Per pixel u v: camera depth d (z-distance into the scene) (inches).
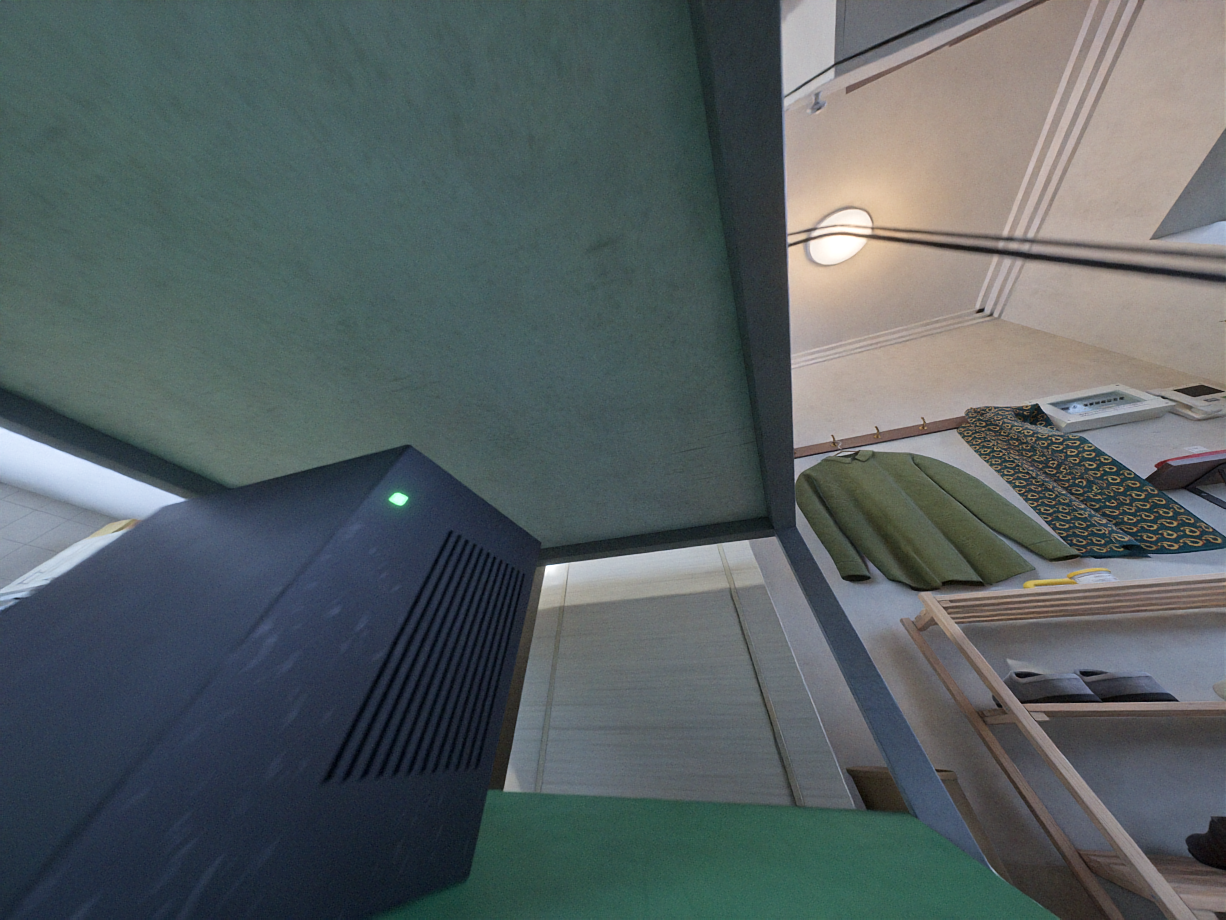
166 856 4.45
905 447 60.69
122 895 4.10
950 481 50.36
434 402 19.03
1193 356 53.21
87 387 18.35
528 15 8.79
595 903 6.81
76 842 3.96
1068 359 64.49
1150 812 26.50
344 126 10.42
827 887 7.62
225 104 10.07
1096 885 24.03
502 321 15.29
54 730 5.41
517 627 12.28
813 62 22.45
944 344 79.99
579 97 9.91
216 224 12.44
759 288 12.74
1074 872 24.97
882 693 17.85
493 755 9.58
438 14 8.79
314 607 6.83
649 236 12.66
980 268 75.74
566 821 13.34
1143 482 38.71
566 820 13.50
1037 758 30.16
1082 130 55.81
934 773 15.26
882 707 17.43
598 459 22.87
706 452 22.24
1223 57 41.98
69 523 154.14
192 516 11.38
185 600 7.29
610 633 33.27
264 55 9.33
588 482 24.94
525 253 13.13
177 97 9.96
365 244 12.92
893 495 51.14
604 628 33.86
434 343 16.17
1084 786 21.84
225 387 18.30
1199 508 40.38
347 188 11.60
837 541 48.11
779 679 26.19
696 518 28.95
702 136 10.54
